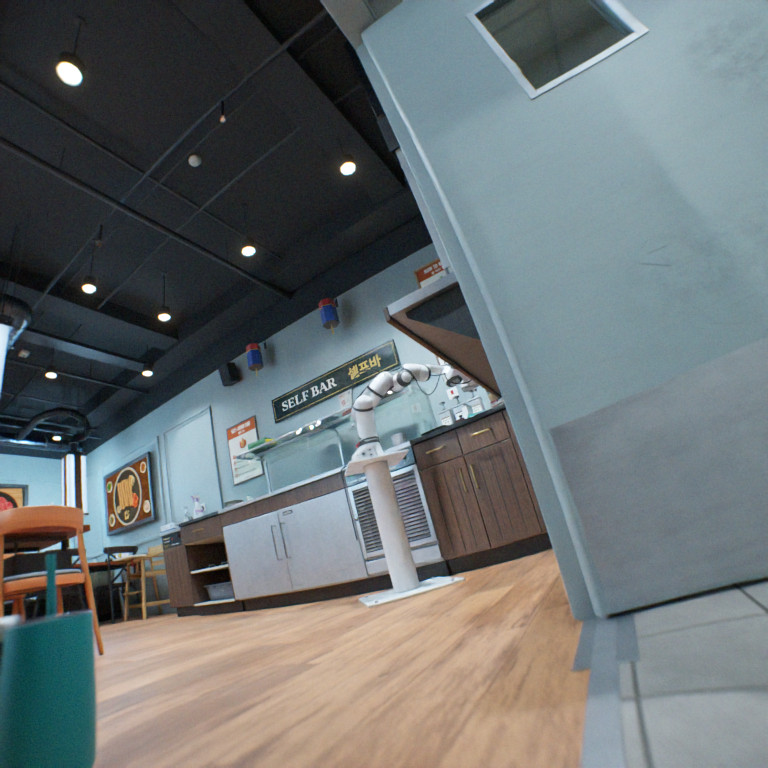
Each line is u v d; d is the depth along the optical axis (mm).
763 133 732
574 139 948
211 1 1984
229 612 3319
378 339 3951
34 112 2361
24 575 1714
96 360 5013
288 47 2417
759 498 625
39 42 2065
